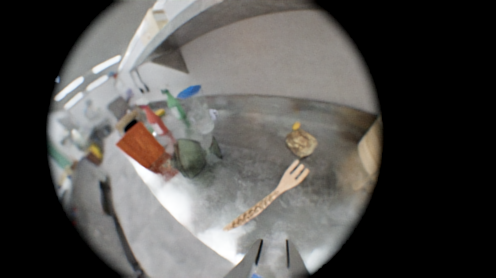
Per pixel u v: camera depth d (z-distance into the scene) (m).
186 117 0.711
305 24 0.165
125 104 1.707
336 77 0.210
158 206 1.122
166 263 0.598
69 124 2.248
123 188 1.488
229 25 0.288
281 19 0.194
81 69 1.481
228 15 0.188
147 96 1.135
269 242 0.160
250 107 0.513
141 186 1.431
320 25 0.139
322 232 0.123
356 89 0.176
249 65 0.383
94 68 2.064
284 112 0.422
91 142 2.511
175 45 0.363
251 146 0.382
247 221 0.214
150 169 0.448
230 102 0.559
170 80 0.710
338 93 0.236
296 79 0.315
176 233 0.841
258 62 0.353
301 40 0.209
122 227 0.932
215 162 0.380
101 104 2.179
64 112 2.245
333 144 0.256
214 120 0.578
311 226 0.146
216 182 0.322
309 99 0.323
